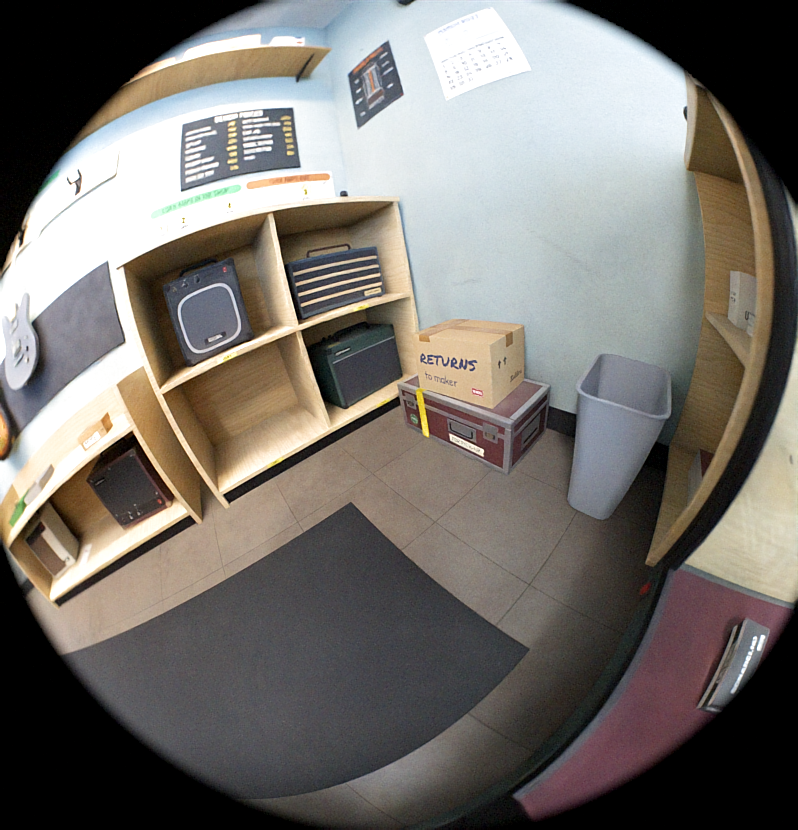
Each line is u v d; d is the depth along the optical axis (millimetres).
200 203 675
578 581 443
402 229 1024
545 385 836
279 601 501
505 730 197
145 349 521
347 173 1059
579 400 487
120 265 354
